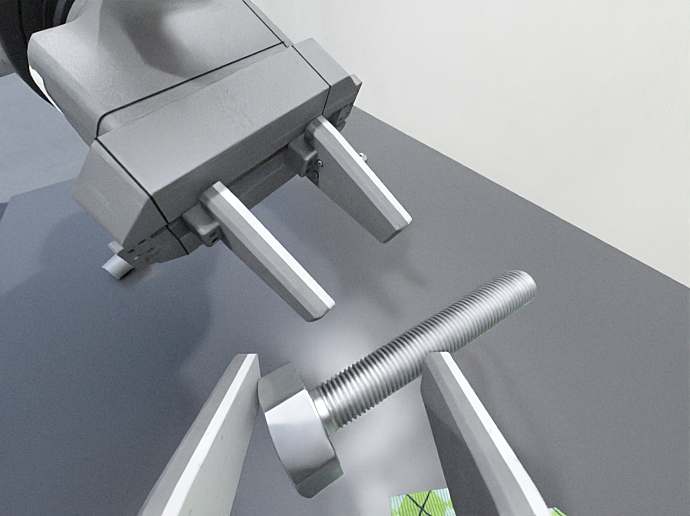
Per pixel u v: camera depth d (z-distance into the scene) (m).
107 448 0.256
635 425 0.240
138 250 0.099
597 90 0.429
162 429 0.264
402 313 0.328
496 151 0.615
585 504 0.210
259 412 0.268
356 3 0.803
